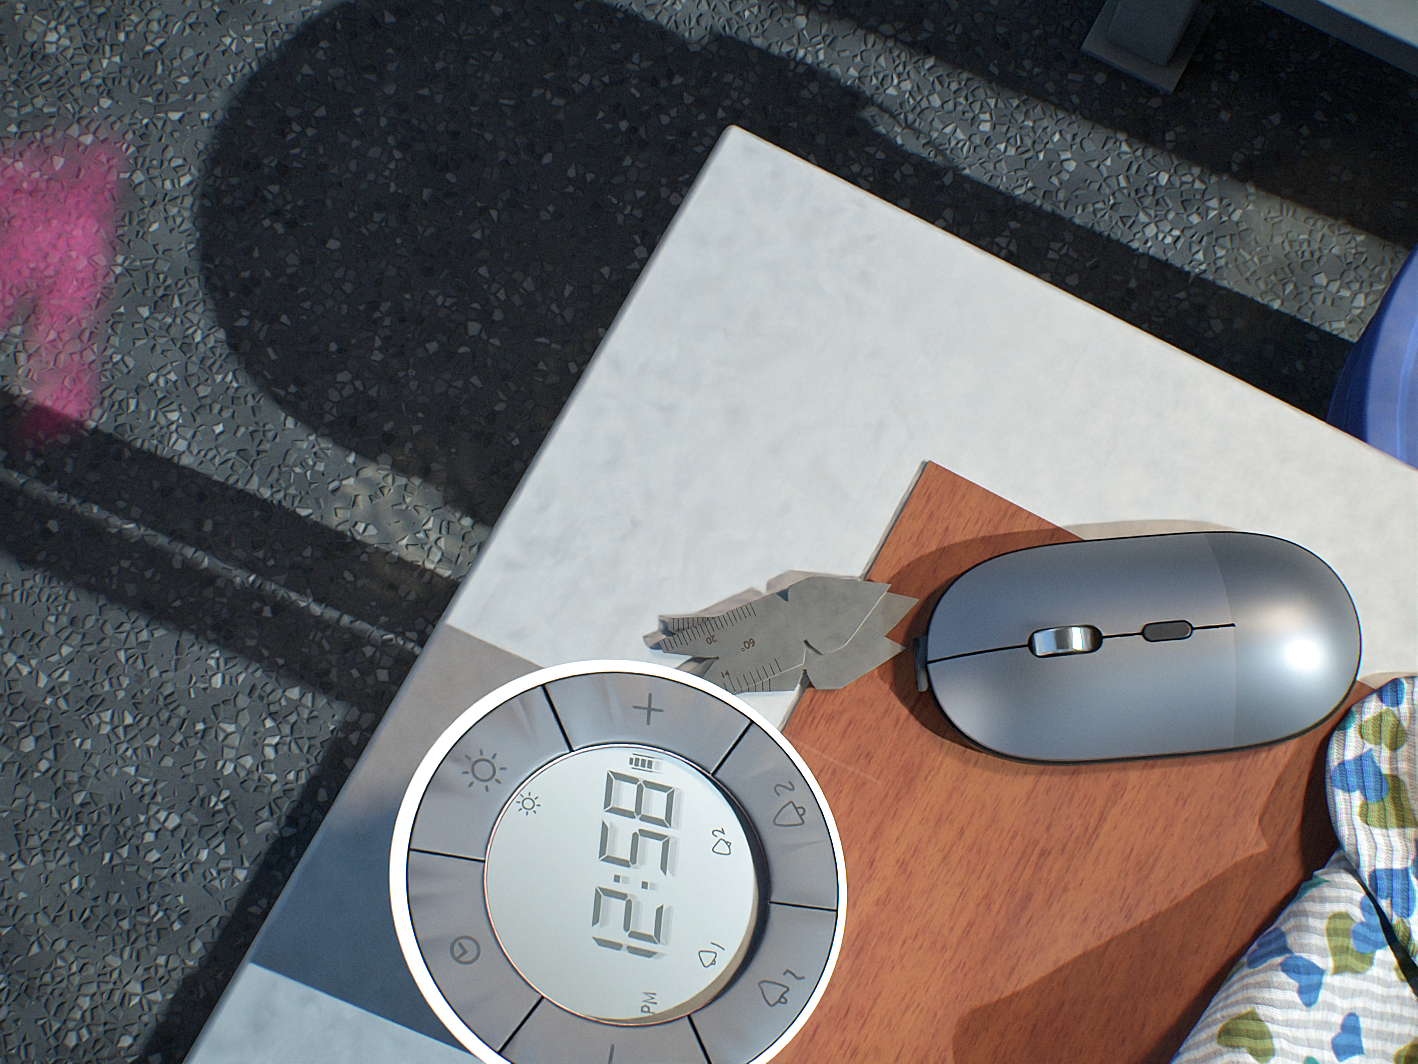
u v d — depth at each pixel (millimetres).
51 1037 1381
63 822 1409
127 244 1489
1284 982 620
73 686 1427
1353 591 666
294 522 1451
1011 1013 638
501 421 1466
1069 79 1519
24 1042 1381
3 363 1471
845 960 641
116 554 1445
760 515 669
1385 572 667
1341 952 628
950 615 651
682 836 586
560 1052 561
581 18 1526
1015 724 642
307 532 1449
